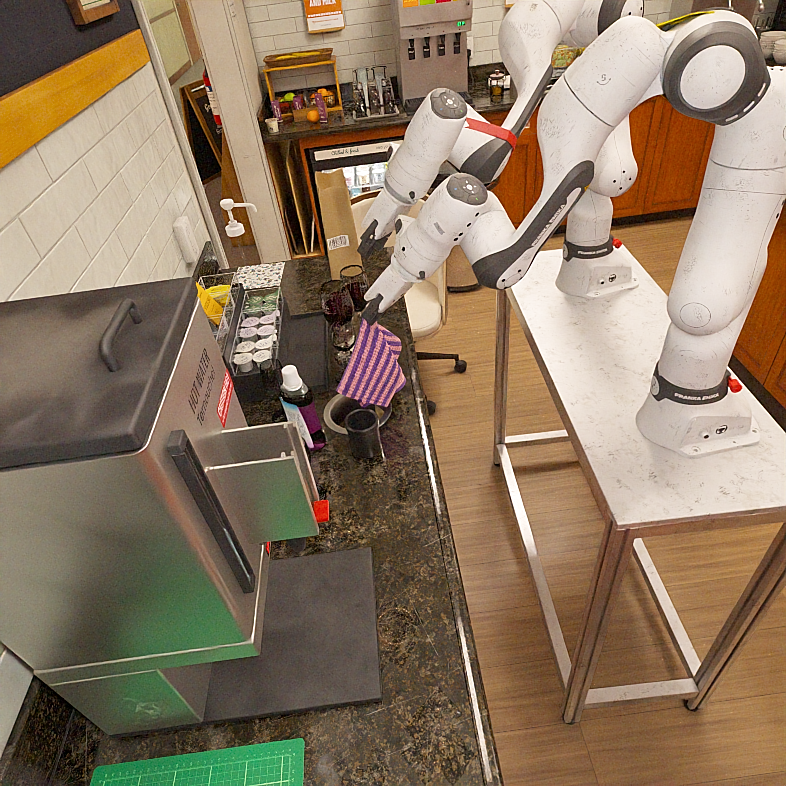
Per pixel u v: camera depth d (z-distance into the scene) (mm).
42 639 621
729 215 794
